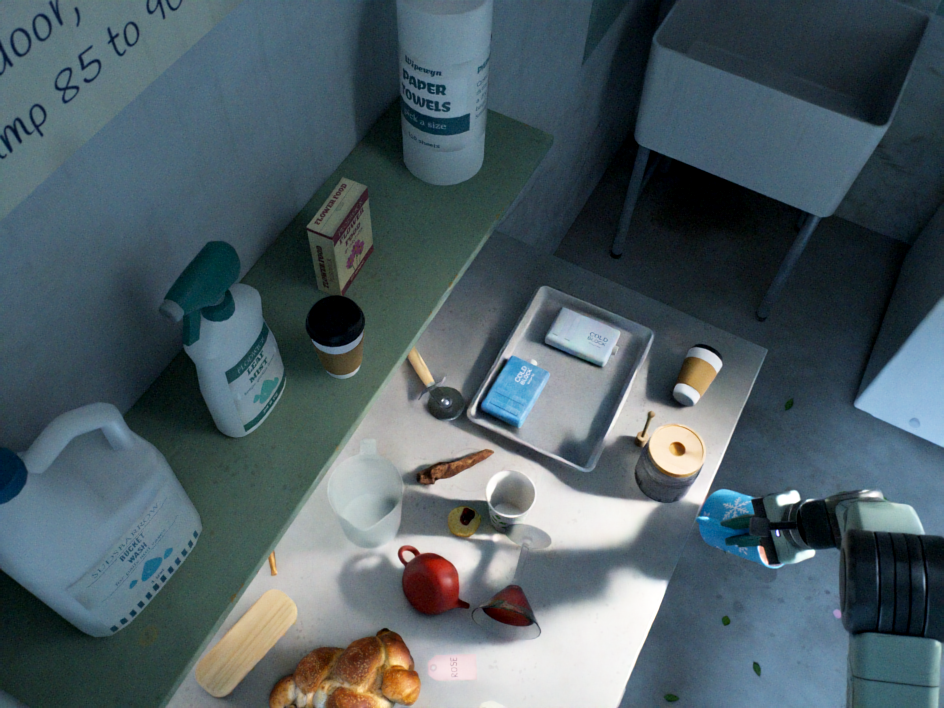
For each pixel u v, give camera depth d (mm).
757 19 2535
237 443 1025
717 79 2176
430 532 1459
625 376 1632
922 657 826
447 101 1114
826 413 2651
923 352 2322
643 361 1626
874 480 2542
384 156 1271
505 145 1293
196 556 953
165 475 833
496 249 1777
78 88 754
